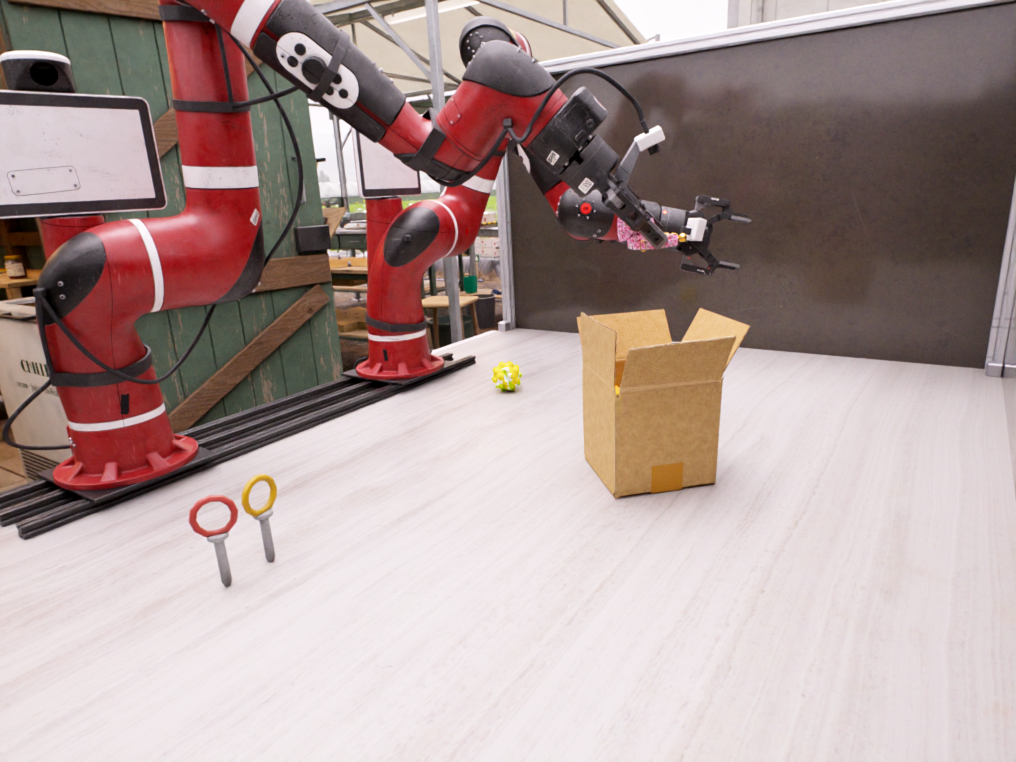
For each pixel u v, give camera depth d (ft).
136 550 2.789
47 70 3.088
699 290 5.677
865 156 4.726
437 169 2.956
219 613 2.329
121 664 2.091
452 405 4.483
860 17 4.443
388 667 2.019
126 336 3.208
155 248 3.021
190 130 3.100
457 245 4.990
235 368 7.697
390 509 3.040
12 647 2.199
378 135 2.851
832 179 4.883
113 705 1.918
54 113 2.967
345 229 22.508
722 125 5.213
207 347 7.496
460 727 1.777
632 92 5.543
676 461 3.019
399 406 4.521
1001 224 4.392
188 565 2.652
